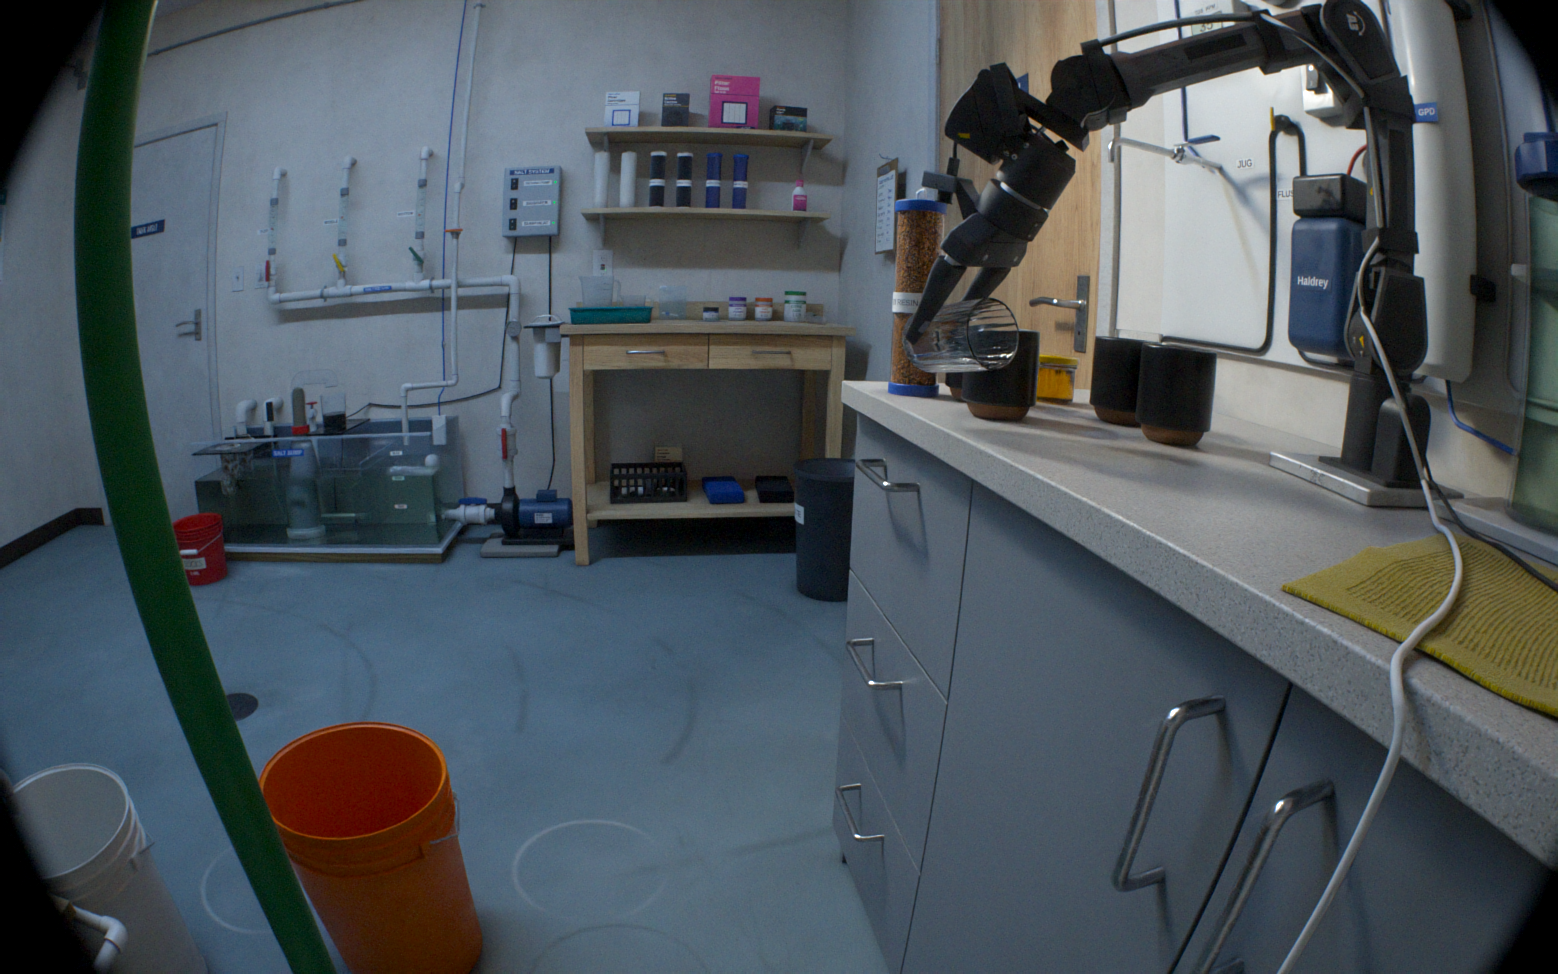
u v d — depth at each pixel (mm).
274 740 1447
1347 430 539
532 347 3084
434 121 2735
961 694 727
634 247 3059
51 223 2226
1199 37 494
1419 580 298
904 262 906
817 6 2906
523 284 3008
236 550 2524
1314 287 670
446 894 891
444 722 1663
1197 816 364
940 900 756
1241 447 699
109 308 139
